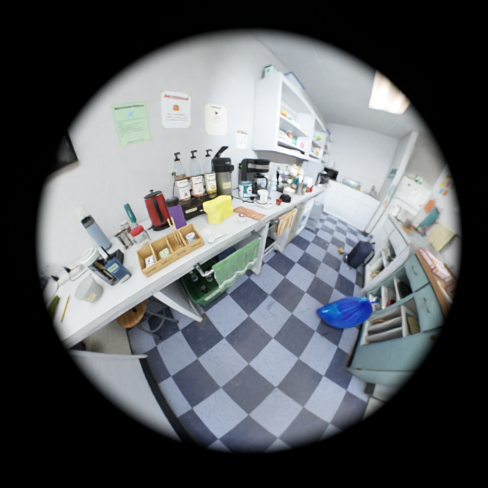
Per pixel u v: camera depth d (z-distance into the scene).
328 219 2.435
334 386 0.350
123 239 0.404
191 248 0.452
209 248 0.485
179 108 0.402
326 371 0.468
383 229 1.033
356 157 1.792
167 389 0.328
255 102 0.666
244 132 0.854
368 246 1.092
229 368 0.556
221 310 0.939
